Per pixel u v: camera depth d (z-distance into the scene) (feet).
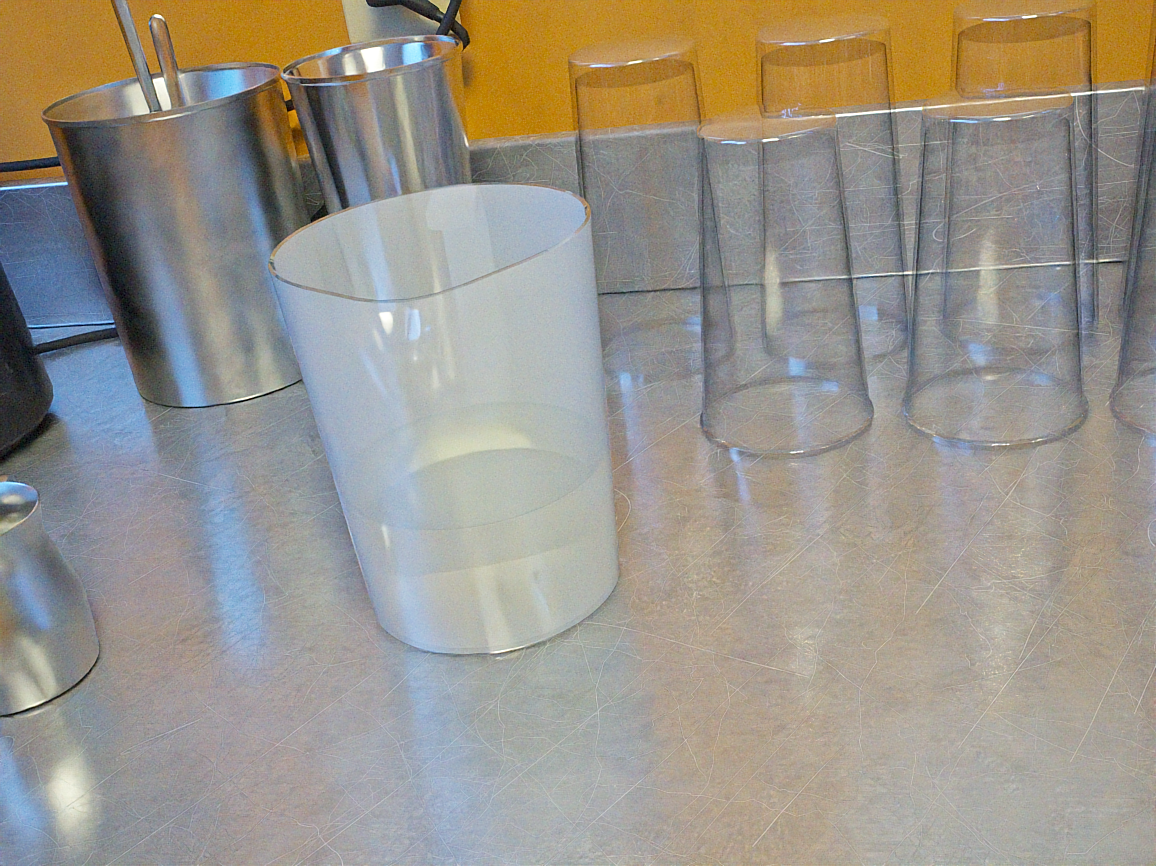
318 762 1.471
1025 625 1.521
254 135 2.278
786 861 1.248
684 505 1.870
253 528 1.981
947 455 1.898
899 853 1.239
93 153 2.213
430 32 2.530
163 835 1.398
